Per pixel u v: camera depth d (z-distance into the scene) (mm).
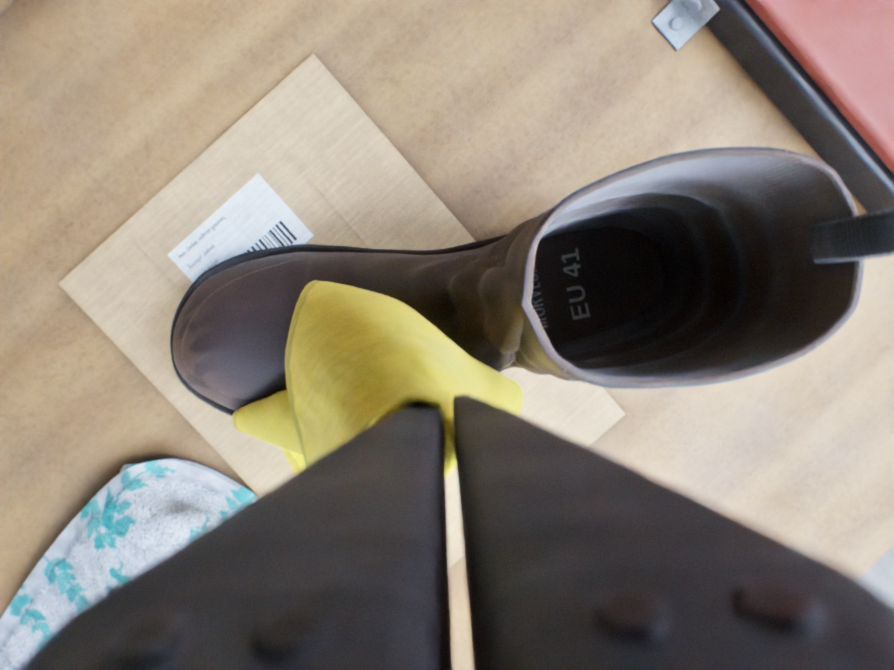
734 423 378
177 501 349
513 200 363
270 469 365
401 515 57
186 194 352
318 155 353
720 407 377
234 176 352
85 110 350
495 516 56
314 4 351
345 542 50
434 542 55
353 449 82
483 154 360
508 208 363
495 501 59
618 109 361
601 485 61
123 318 355
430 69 356
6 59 347
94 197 354
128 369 362
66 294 357
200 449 367
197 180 351
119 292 354
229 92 352
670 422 376
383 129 357
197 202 352
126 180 354
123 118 351
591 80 359
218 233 354
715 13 344
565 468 67
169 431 365
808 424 379
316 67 349
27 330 358
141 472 344
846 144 341
